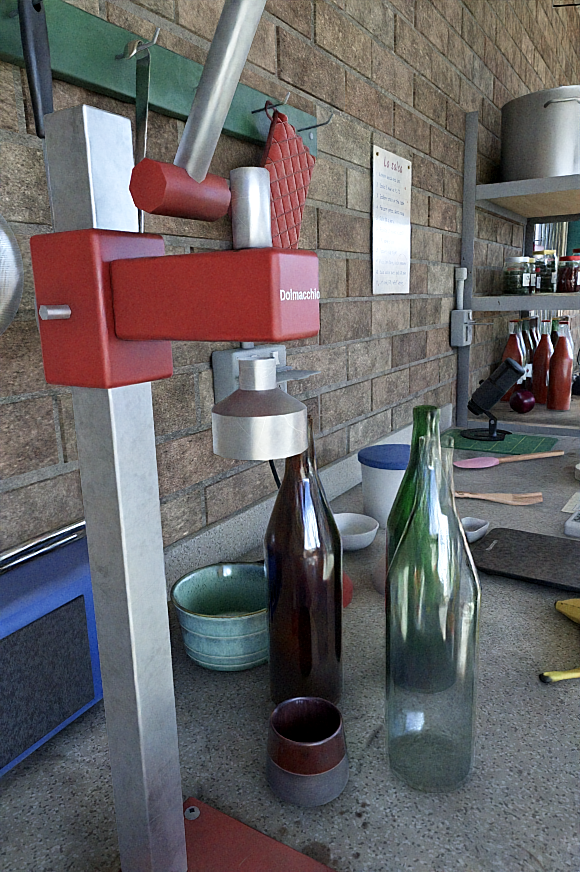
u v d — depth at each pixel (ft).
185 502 2.885
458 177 5.856
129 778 1.281
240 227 0.901
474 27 5.854
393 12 4.345
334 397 4.080
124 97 2.293
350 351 4.219
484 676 2.154
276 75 3.217
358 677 2.169
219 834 1.504
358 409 4.416
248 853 1.451
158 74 2.398
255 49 3.022
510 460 4.782
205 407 2.939
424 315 5.408
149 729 1.251
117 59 2.219
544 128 5.845
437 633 2.434
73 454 2.305
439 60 5.155
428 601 2.663
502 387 5.405
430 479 3.505
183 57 2.505
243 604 2.552
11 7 1.868
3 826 1.593
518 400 6.596
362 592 2.785
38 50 1.818
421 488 3.459
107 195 1.038
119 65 2.233
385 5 4.209
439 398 5.982
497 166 7.038
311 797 1.584
